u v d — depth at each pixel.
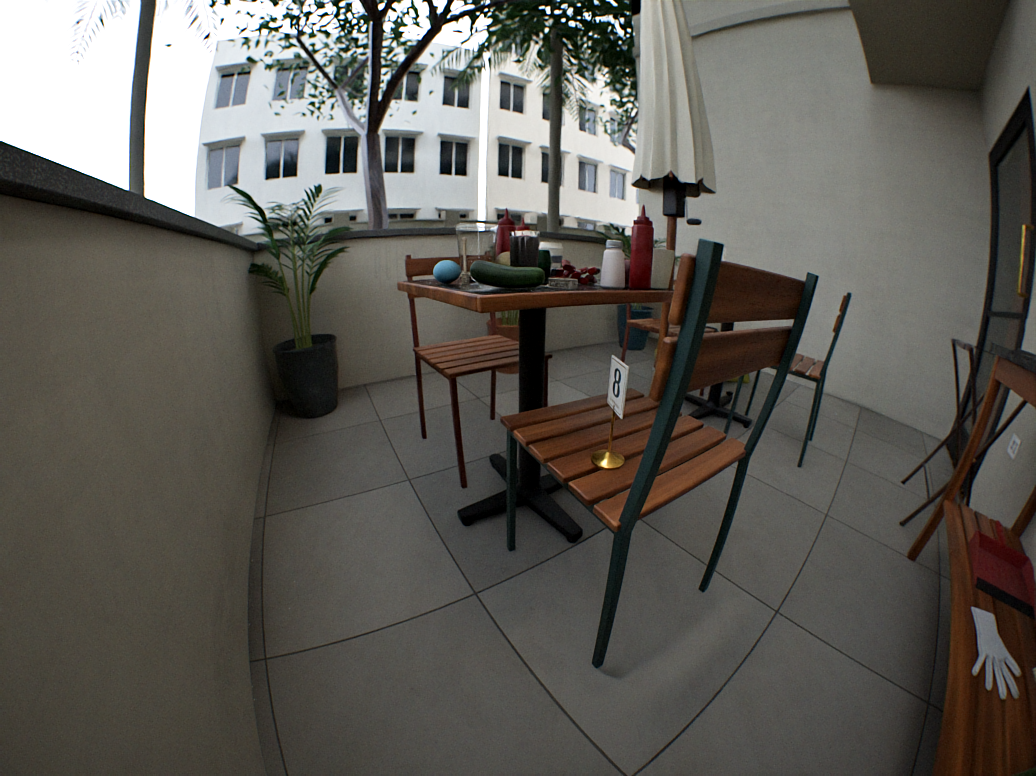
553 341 3.063
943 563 0.515
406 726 0.430
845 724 0.271
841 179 1.628
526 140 11.666
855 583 0.632
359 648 0.589
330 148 8.800
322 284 1.865
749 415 1.823
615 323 3.448
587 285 0.782
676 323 0.322
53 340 0.144
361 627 0.646
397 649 0.608
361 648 0.590
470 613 0.732
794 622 0.592
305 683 0.462
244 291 1.329
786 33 1.349
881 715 0.235
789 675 0.456
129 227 0.315
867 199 1.502
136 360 0.379
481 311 0.527
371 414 1.787
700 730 0.400
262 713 0.350
